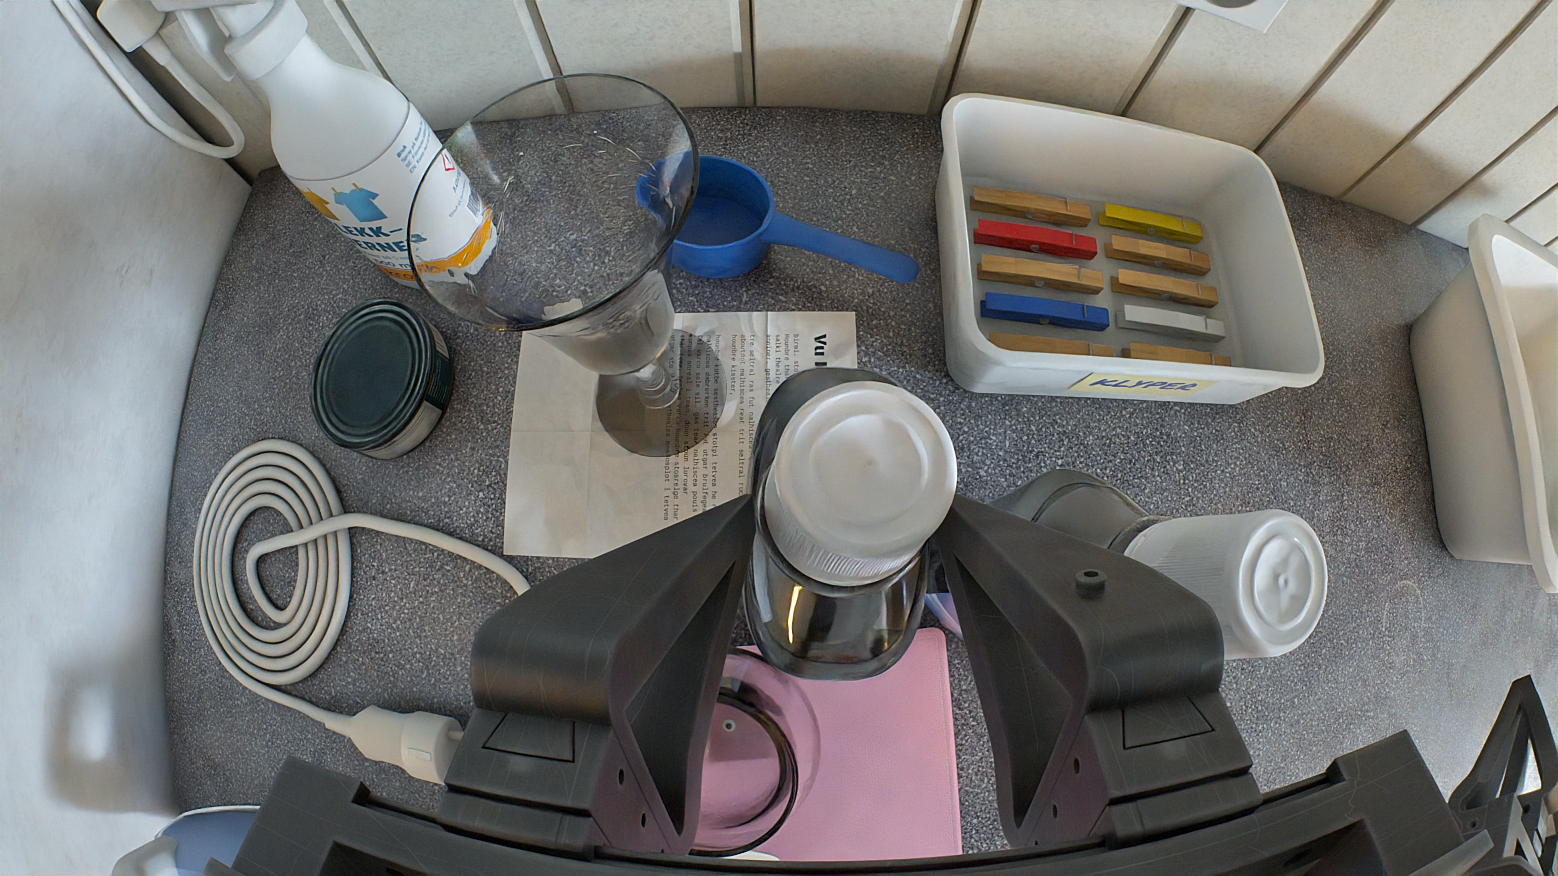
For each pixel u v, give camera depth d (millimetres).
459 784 59
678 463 316
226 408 309
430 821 59
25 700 120
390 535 299
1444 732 285
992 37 310
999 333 324
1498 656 299
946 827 272
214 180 313
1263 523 103
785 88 361
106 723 191
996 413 330
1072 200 364
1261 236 317
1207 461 329
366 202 238
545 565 300
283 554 290
